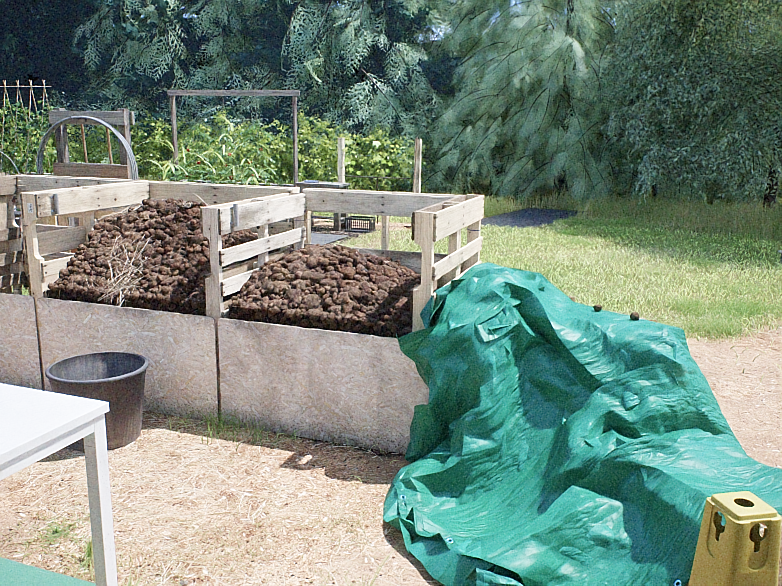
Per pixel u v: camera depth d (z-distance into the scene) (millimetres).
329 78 18540
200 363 4101
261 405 4022
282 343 3897
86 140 18488
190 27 19386
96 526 2200
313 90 16899
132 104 18837
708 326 6095
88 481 2173
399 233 11194
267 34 18451
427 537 2920
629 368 3326
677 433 3197
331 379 3844
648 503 2737
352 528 3089
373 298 3902
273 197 4624
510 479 3306
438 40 18437
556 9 17565
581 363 3343
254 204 4208
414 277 4356
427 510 3231
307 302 3918
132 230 4603
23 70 19687
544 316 3438
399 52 17962
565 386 3366
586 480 2887
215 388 4102
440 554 2772
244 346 3980
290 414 3972
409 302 3954
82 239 4781
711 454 2894
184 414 4210
